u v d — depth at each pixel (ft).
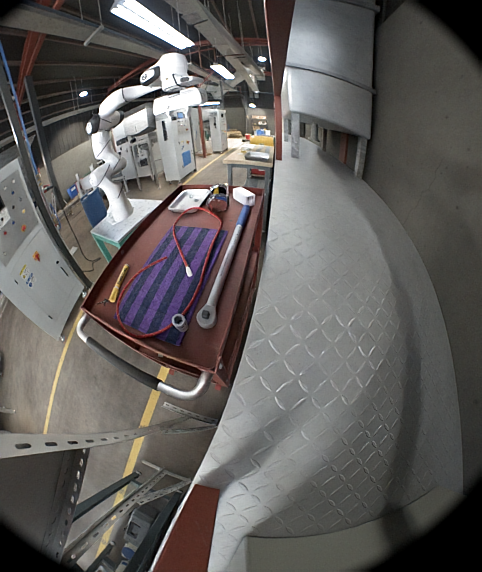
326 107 1.664
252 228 1.839
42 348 3.042
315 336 0.788
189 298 1.325
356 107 1.191
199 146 15.201
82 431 1.525
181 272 1.496
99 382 2.847
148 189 9.804
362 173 2.616
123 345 3.640
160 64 0.512
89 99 7.682
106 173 2.103
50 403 1.682
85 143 13.251
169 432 1.287
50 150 7.772
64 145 9.668
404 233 1.367
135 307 1.292
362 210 1.650
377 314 0.773
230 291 1.359
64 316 3.581
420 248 1.070
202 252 1.632
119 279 1.448
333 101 1.419
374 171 2.229
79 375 2.831
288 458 0.335
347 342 0.719
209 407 2.702
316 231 1.335
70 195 14.777
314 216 1.488
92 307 1.308
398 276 0.924
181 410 2.642
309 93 1.539
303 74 1.118
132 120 5.652
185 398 0.773
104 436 0.493
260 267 4.980
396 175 1.379
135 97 1.075
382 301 0.822
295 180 2.120
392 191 1.700
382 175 1.921
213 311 1.183
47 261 2.836
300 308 0.909
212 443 0.463
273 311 0.917
